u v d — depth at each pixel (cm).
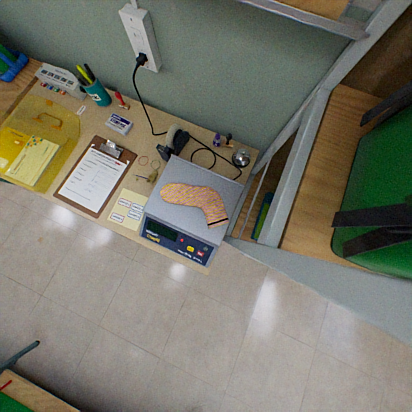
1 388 90.8
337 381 110.4
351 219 17.7
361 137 28.0
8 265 123.4
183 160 48.5
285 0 23.1
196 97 53.7
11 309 117.3
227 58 38.0
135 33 38.2
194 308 118.6
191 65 43.6
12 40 67.7
